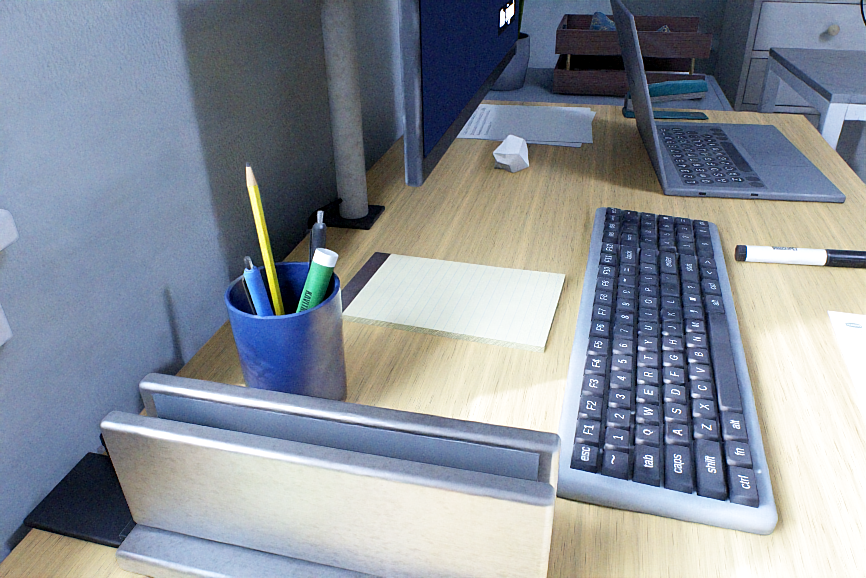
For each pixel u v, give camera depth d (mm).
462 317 592
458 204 835
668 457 414
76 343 489
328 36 686
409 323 585
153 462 348
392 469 312
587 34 1399
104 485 425
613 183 887
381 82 1113
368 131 1075
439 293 629
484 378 525
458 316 593
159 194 567
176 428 340
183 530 373
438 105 508
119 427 343
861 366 523
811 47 1693
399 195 866
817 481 421
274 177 773
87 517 402
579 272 673
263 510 345
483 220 791
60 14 440
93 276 499
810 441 453
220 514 356
